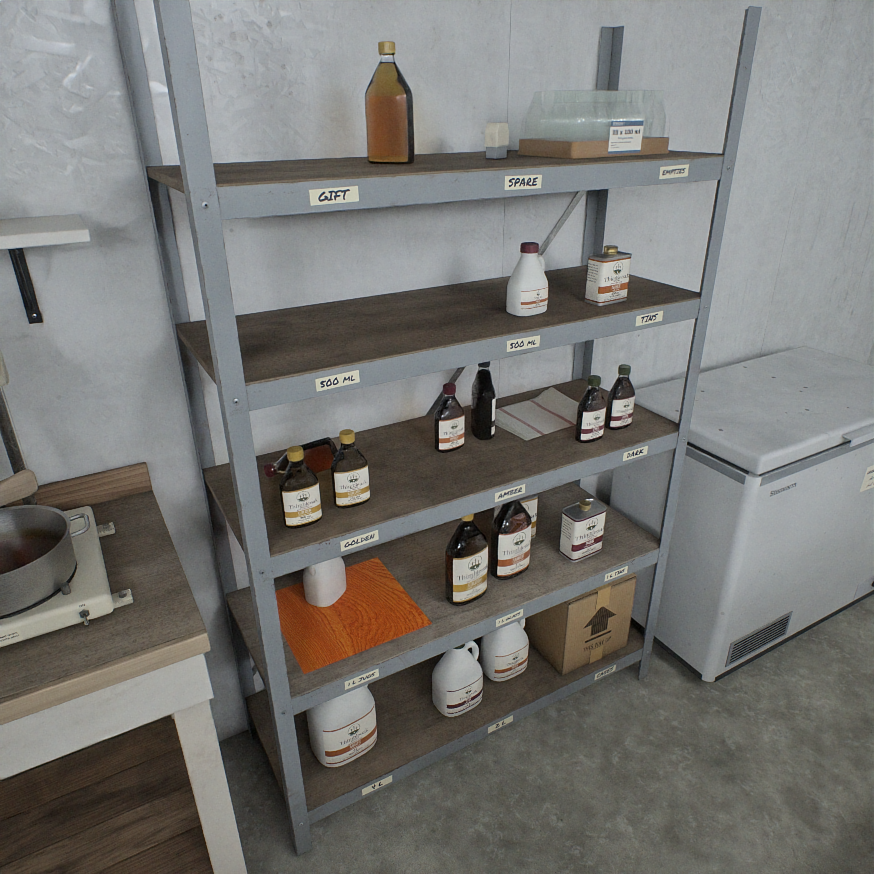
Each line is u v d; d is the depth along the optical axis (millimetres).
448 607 1759
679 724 2058
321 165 1326
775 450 1821
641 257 2114
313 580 1724
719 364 2515
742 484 1850
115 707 1157
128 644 1137
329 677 1547
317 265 1606
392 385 1838
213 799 1356
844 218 2554
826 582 2289
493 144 1417
